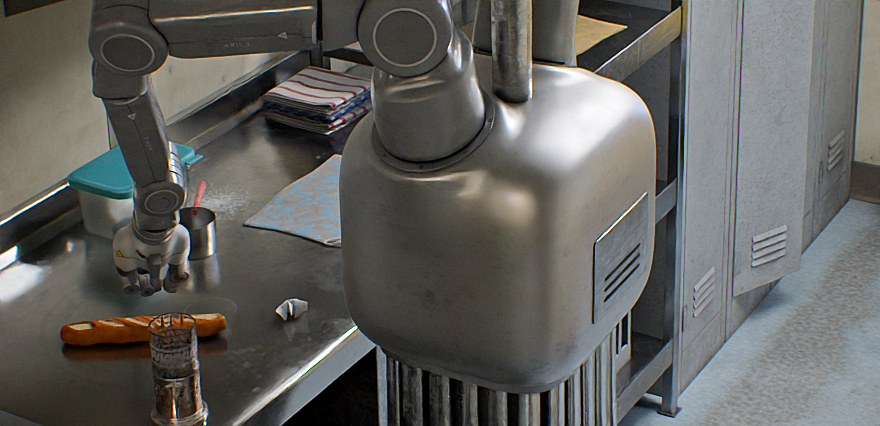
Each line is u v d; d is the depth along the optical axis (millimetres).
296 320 2754
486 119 2248
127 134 2316
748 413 4333
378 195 2261
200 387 2517
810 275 4930
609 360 2484
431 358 2329
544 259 2197
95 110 3121
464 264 2235
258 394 2568
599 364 2443
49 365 2659
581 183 2212
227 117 3409
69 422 2520
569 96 2332
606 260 2286
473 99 2204
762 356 4563
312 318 2757
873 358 4538
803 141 4585
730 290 4588
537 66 2370
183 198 2439
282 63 3533
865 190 5318
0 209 2962
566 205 2192
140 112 2289
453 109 2179
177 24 2135
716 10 4187
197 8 2132
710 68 4217
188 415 2498
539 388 2314
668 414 4332
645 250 2400
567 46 2414
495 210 2191
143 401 2563
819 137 4989
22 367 2656
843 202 5281
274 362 2645
